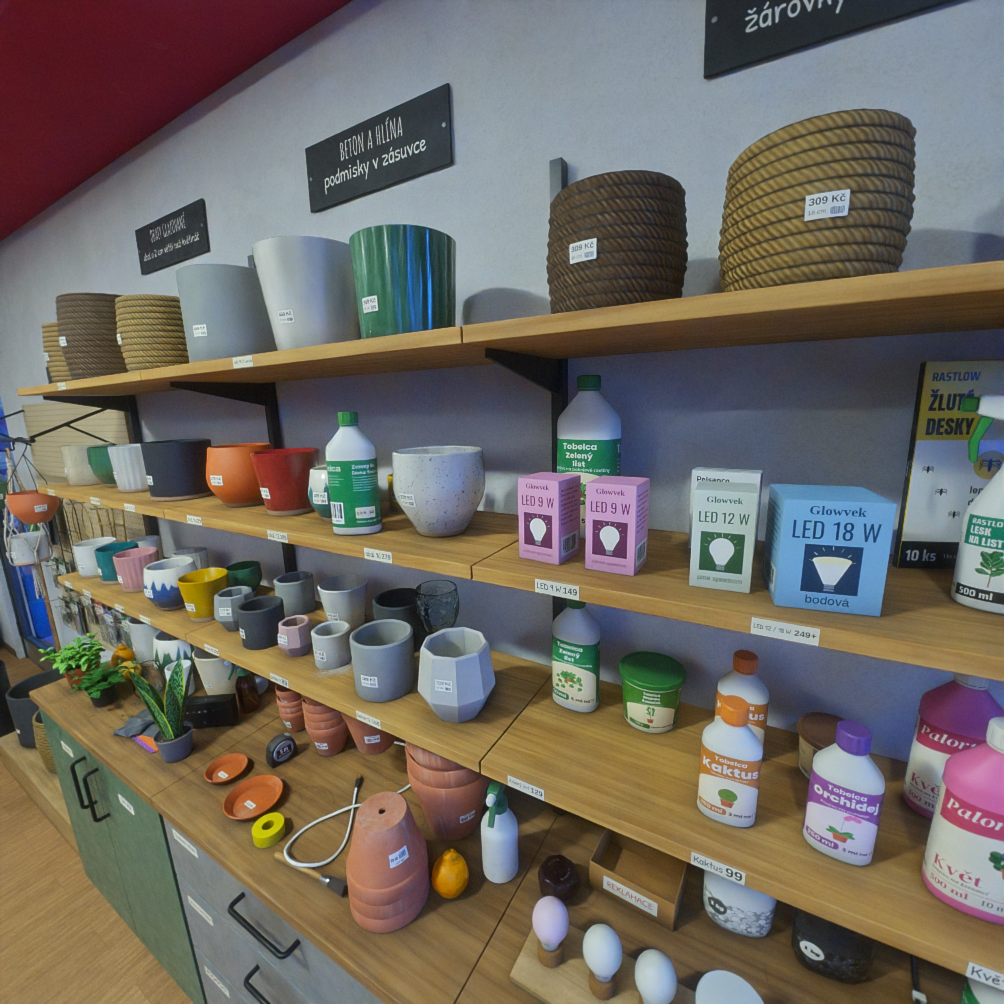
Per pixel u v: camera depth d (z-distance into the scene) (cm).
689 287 74.4
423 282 72.5
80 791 137.0
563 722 80.1
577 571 61.9
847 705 73.9
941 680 67.0
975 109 54.7
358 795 110.9
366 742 108.5
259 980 101.5
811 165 43.6
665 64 70.1
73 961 150.1
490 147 86.6
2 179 159.8
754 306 42.8
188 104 126.1
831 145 42.7
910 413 63.4
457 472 74.6
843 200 42.7
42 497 163.9
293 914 84.1
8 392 248.0
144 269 153.1
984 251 56.8
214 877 102.6
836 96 61.0
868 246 43.9
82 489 143.3
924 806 58.7
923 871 51.0
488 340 57.5
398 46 92.2
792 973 72.8
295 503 98.7
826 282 39.8
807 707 76.9
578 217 55.7
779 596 49.5
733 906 77.8
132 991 142.1
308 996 89.9
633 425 83.0
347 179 103.5
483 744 75.3
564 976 72.8
